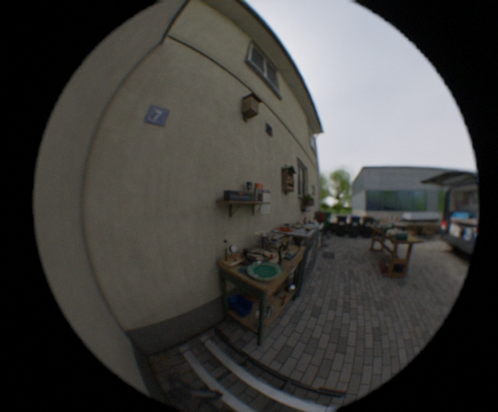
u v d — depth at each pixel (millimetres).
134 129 406
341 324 666
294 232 1517
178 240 685
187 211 750
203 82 713
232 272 767
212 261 895
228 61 876
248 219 1267
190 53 493
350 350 313
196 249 790
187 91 625
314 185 4387
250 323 728
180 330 524
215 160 928
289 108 2512
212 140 889
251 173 1303
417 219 1860
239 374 256
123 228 403
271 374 270
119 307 244
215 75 791
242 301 985
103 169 296
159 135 548
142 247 485
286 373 282
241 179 1180
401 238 972
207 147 858
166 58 360
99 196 288
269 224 1612
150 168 535
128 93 285
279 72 2282
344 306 916
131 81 258
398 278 897
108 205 335
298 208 2637
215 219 940
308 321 846
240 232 1170
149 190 540
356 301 923
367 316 605
